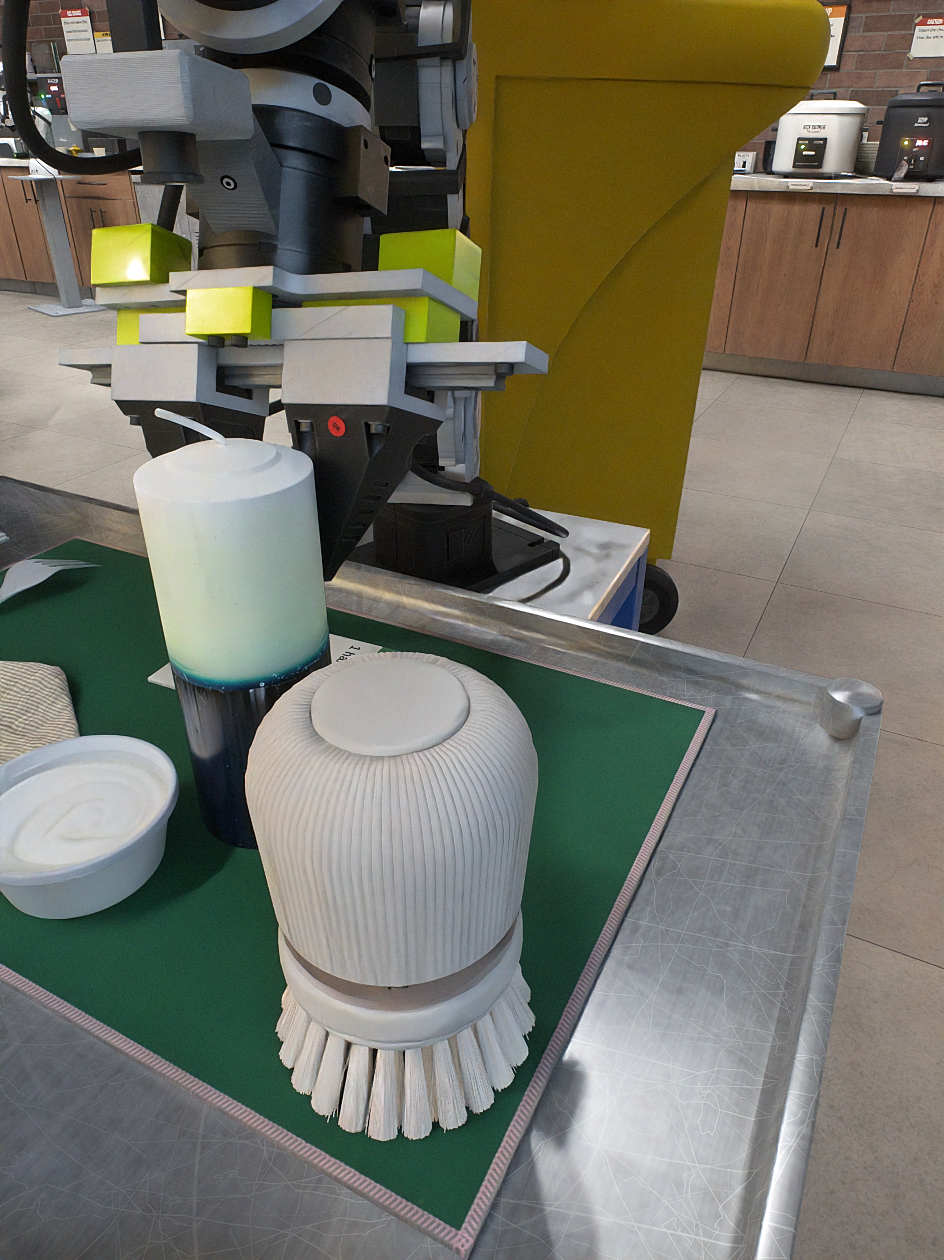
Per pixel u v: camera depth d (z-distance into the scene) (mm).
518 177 1611
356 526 307
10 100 311
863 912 1380
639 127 1570
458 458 671
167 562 269
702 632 2148
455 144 518
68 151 6182
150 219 5599
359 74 287
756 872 321
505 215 1644
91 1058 256
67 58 215
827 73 4220
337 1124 237
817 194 3892
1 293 6485
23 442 3419
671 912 304
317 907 196
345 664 221
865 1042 1183
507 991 251
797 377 4335
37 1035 262
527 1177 227
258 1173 228
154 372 310
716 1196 223
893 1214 995
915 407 3915
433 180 530
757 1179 225
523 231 1658
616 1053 258
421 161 536
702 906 307
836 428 3632
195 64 213
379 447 283
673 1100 245
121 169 401
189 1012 266
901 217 3786
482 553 747
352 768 186
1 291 6564
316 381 280
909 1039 1187
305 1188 225
